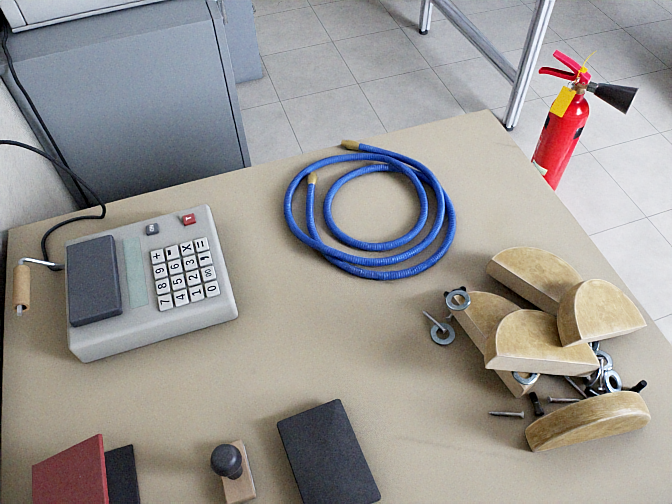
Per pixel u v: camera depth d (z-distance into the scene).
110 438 0.582
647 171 1.834
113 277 0.639
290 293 0.692
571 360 0.576
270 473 0.558
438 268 0.711
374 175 0.816
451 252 0.727
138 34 0.960
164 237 0.694
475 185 0.800
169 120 1.127
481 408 0.596
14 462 0.566
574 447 0.568
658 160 1.866
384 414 0.595
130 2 1.005
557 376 0.617
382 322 0.664
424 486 0.548
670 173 1.827
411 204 0.780
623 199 1.757
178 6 1.016
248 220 0.767
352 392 0.611
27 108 0.995
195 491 0.548
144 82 1.038
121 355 0.643
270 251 0.733
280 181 0.812
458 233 0.746
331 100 2.087
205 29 0.996
